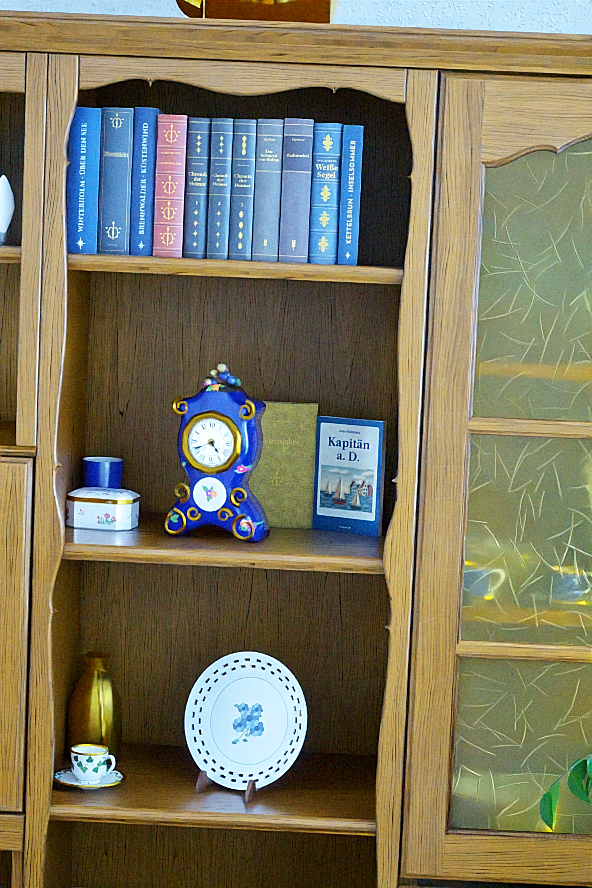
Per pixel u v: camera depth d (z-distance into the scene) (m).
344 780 3.027
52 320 2.739
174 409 2.868
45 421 2.754
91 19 2.665
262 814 2.825
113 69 2.702
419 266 2.720
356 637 3.167
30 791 2.809
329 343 3.119
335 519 3.016
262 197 2.756
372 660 3.170
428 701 2.780
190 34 2.674
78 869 3.217
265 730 2.943
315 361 3.123
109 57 2.701
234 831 3.205
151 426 3.140
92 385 3.135
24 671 2.795
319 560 2.778
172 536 2.899
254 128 2.748
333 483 3.013
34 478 2.783
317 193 2.758
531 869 2.802
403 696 2.782
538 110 2.692
